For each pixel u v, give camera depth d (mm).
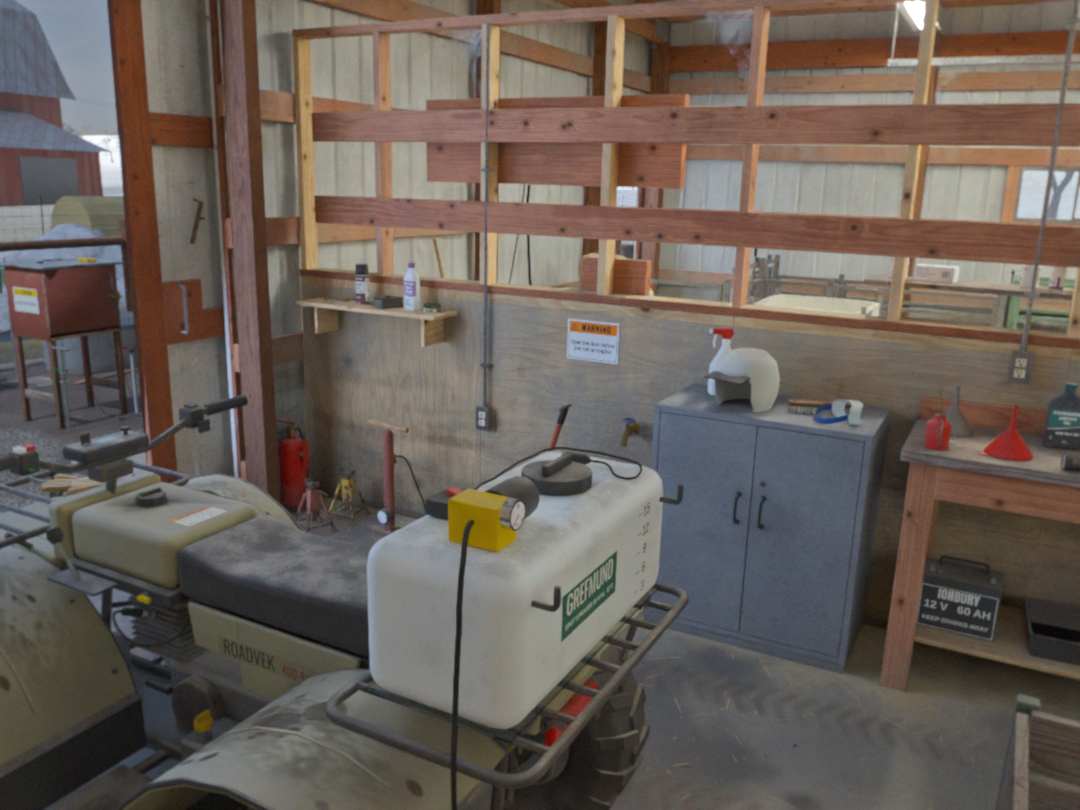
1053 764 1819
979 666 3346
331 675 1874
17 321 6032
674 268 9067
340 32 4255
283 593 1941
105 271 6185
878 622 3619
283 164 4554
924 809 2556
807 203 8323
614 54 3649
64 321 5966
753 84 3417
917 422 3310
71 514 2284
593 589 1679
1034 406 3185
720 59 8315
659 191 8657
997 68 7376
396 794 1537
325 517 4645
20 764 1994
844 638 3230
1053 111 2946
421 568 1481
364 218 4373
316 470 4923
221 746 1648
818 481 3153
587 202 7687
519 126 3876
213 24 4020
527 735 2293
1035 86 7222
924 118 3132
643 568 1917
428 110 4076
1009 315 6991
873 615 3623
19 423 6190
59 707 2104
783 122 3359
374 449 4692
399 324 4443
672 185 3742
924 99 3159
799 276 8220
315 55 4642
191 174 4154
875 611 3616
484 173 4049
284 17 4417
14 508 2466
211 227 4321
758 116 3397
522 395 4192
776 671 3278
